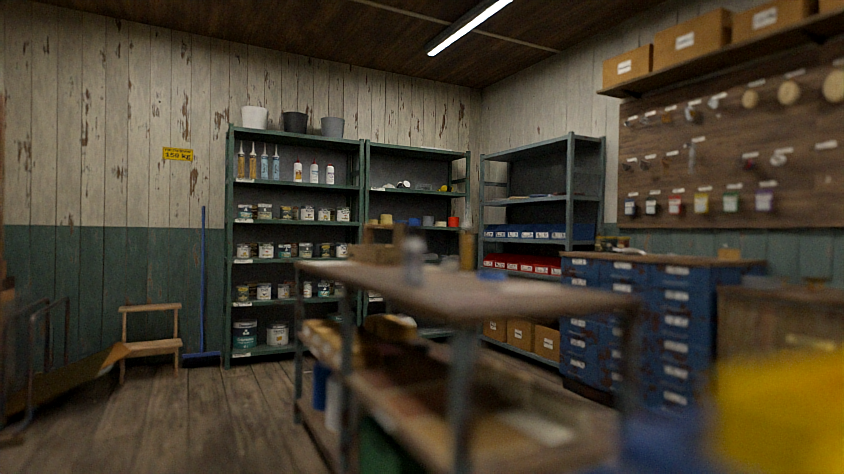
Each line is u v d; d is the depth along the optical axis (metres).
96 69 3.536
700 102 2.901
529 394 1.526
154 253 3.717
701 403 2.394
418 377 1.771
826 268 2.356
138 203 3.664
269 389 3.178
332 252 4.217
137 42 3.653
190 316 3.838
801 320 2.023
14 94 3.325
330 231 4.358
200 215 3.863
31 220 3.372
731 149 2.733
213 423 2.616
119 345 3.250
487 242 4.975
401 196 4.689
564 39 3.791
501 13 3.363
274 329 3.854
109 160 3.576
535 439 1.303
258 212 3.788
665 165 3.026
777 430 0.463
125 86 3.619
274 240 4.127
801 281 2.447
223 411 2.788
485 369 1.737
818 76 2.374
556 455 1.213
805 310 2.011
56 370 3.145
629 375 1.305
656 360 2.621
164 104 3.738
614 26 3.535
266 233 4.095
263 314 4.092
